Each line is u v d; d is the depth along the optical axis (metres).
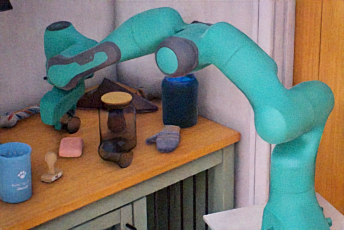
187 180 3.164
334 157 2.878
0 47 3.008
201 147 2.888
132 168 2.756
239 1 2.876
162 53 2.489
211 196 3.103
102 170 2.742
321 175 2.934
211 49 2.468
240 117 3.007
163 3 3.110
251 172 3.006
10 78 3.067
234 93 2.996
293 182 2.454
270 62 2.439
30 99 3.146
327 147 2.887
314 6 2.775
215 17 2.964
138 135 2.956
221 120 3.070
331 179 2.910
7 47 3.027
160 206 3.301
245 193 3.085
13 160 2.508
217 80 3.033
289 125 2.338
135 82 3.317
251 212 2.664
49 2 3.093
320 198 2.743
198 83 3.098
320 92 2.445
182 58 2.473
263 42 2.828
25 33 3.060
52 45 2.796
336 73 2.786
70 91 2.918
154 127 3.011
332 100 2.479
